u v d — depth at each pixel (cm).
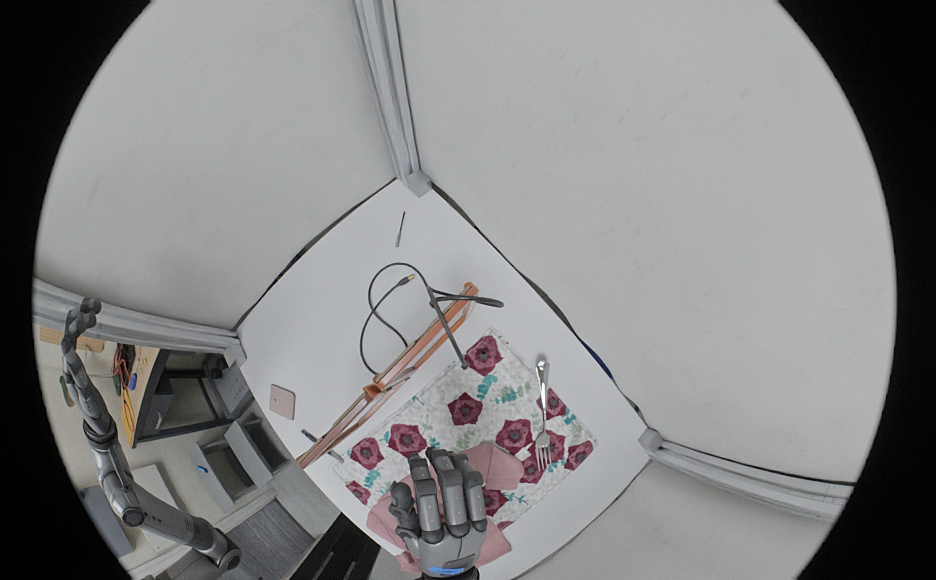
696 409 23.2
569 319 43.2
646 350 28.5
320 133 27.5
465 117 25.4
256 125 18.6
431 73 22.3
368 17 13.4
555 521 35.2
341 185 39.8
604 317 32.4
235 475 83.8
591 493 36.6
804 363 5.9
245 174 22.8
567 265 32.5
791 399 7.2
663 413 33.0
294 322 41.8
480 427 39.1
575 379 41.6
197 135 12.5
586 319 37.5
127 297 12.2
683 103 7.6
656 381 29.6
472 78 19.0
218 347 34.4
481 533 15.8
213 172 18.0
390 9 13.7
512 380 40.9
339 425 20.8
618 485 36.8
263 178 25.9
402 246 45.6
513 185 28.8
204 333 30.6
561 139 18.0
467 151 31.0
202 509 43.8
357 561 46.0
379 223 46.5
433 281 44.4
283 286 43.1
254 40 9.0
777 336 8.8
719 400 17.8
